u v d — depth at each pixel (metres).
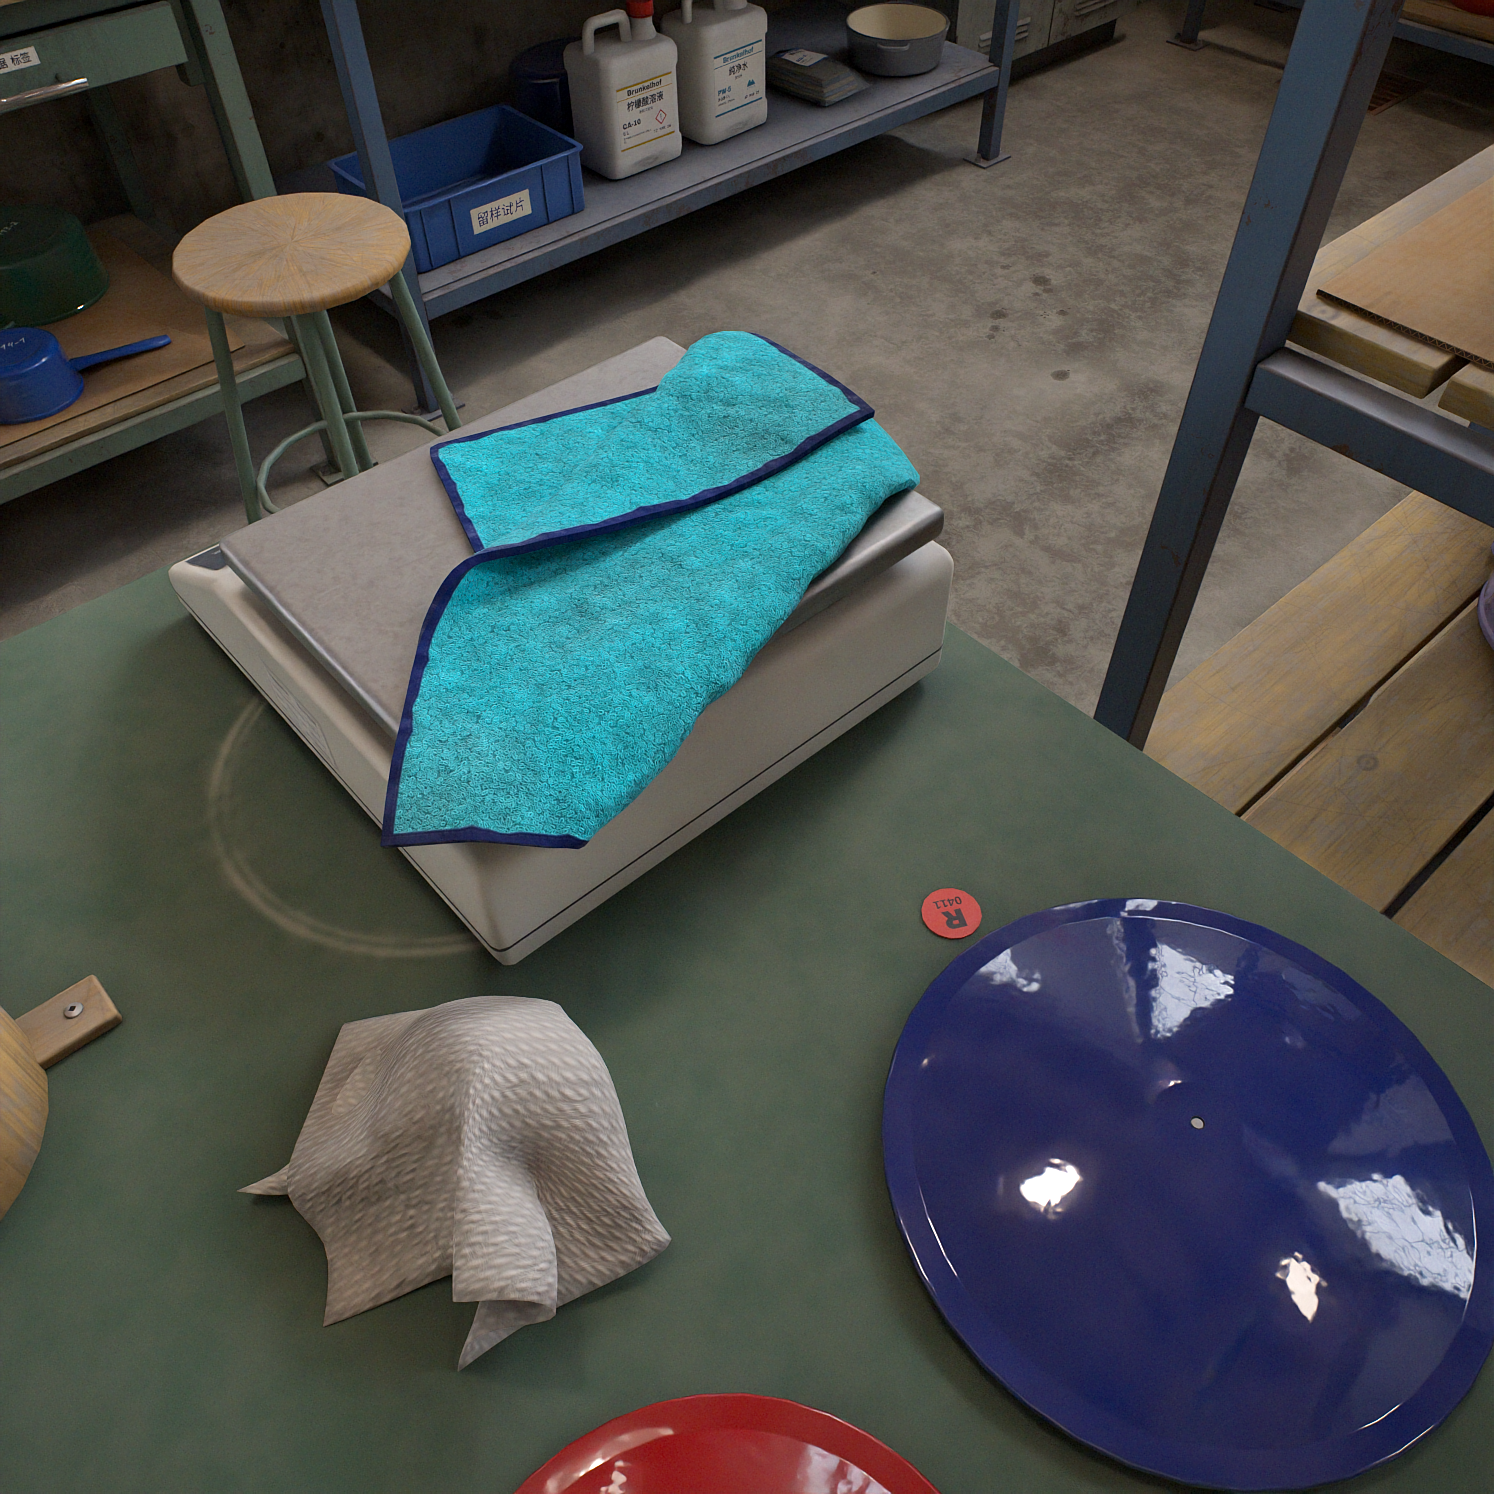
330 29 1.845
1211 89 3.314
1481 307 0.710
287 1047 0.533
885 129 2.722
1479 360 0.677
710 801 0.586
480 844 0.498
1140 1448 0.419
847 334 2.513
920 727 0.653
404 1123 0.453
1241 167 3.002
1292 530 2.089
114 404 1.921
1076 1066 0.494
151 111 2.340
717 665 0.511
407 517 0.590
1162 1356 0.431
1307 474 2.191
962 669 0.681
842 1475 0.413
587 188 2.463
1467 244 0.759
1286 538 2.075
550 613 0.532
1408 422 0.677
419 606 0.548
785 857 0.597
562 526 0.544
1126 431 2.282
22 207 2.114
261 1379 0.446
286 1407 0.440
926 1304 0.461
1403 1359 0.434
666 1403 0.430
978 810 0.615
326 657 0.531
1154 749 1.025
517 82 2.579
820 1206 0.486
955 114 3.222
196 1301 0.464
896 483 0.583
